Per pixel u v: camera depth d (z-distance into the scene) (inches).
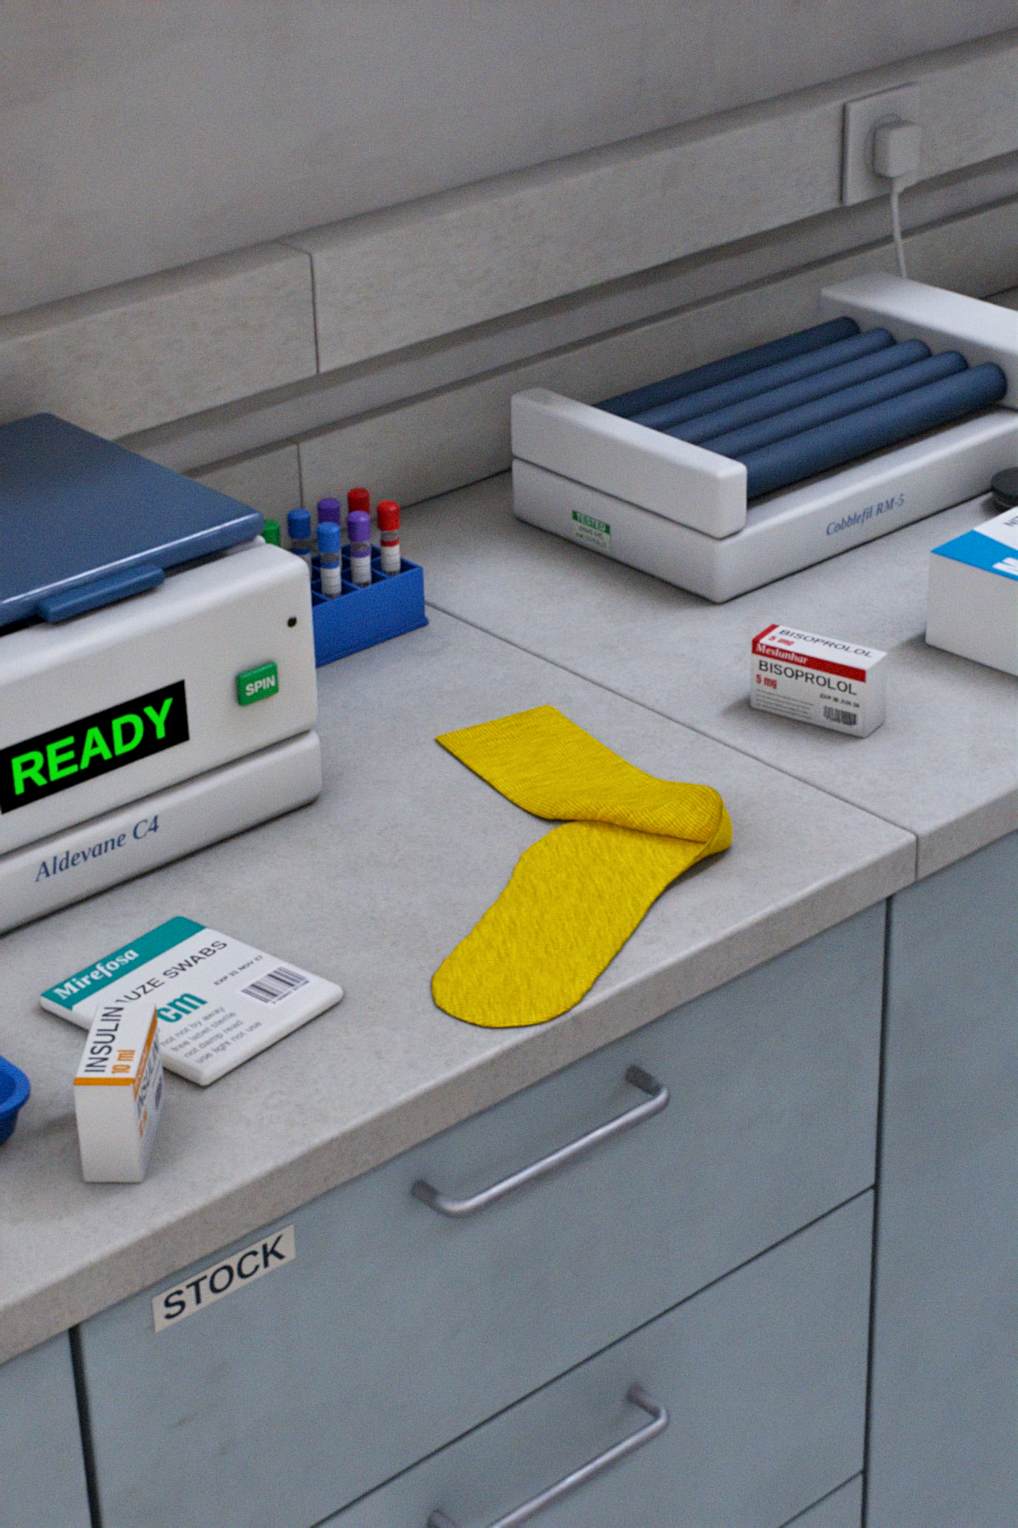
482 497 87.77
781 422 83.66
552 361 89.14
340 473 84.91
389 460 86.02
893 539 84.30
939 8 96.63
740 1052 68.73
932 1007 73.56
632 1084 66.37
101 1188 57.60
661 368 92.47
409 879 67.89
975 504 86.38
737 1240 71.32
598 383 90.80
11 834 65.04
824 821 69.83
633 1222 68.20
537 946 64.92
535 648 78.55
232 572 67.62
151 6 76.05
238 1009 62.44
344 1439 63.82
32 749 64.58
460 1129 62.85
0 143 74.42
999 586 75.62
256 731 68.91
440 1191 63.11
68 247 76.87
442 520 86.32
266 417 83.36
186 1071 60.64
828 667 73.20
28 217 75.73
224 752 68.46
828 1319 75.30
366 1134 59.67
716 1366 72.58
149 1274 56.83
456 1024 62.45
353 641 78.30
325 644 77.65
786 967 68.80
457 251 83.40
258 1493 62.50
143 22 76.05
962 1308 79.64
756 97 92.28
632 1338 69.79
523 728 74.19
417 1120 60.59
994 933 74.30
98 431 77.10
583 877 67.53
